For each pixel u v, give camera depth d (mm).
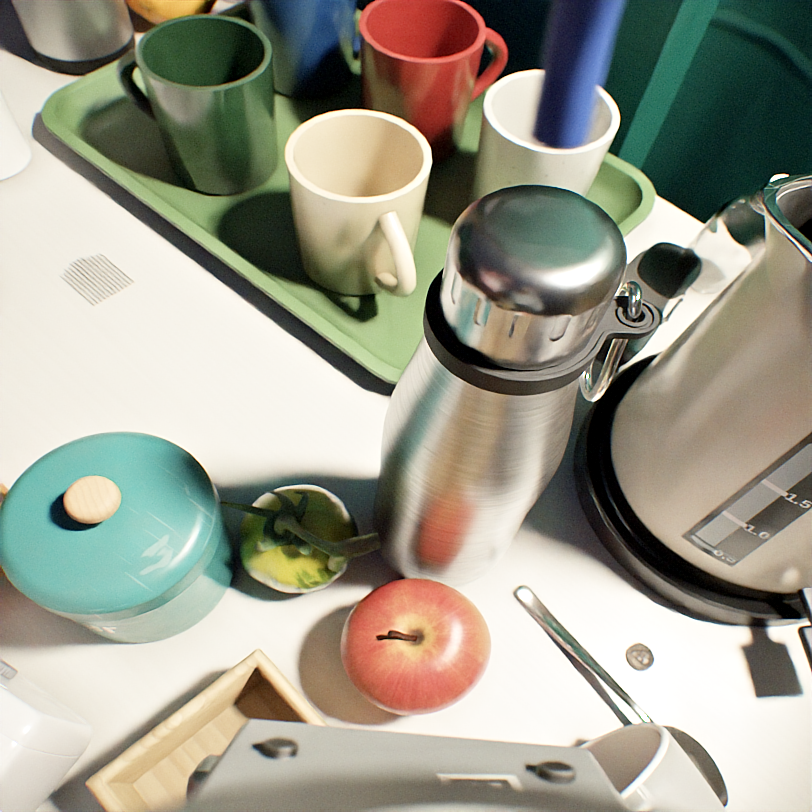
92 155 523
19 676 355
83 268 501
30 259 502
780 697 390
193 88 451
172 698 372
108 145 556
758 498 327
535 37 760
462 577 378
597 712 381
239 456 439
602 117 479
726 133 712
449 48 541
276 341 482
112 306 487
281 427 451
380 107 521
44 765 301
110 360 467
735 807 363
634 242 544
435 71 485
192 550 323
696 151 752
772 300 288
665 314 513
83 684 372
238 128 484
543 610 403
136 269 503
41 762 297
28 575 311
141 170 545
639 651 396
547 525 430
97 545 316
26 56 604
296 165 446
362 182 497
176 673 377
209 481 342
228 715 364
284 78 577
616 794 122
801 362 278
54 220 520
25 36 616
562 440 271
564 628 397
